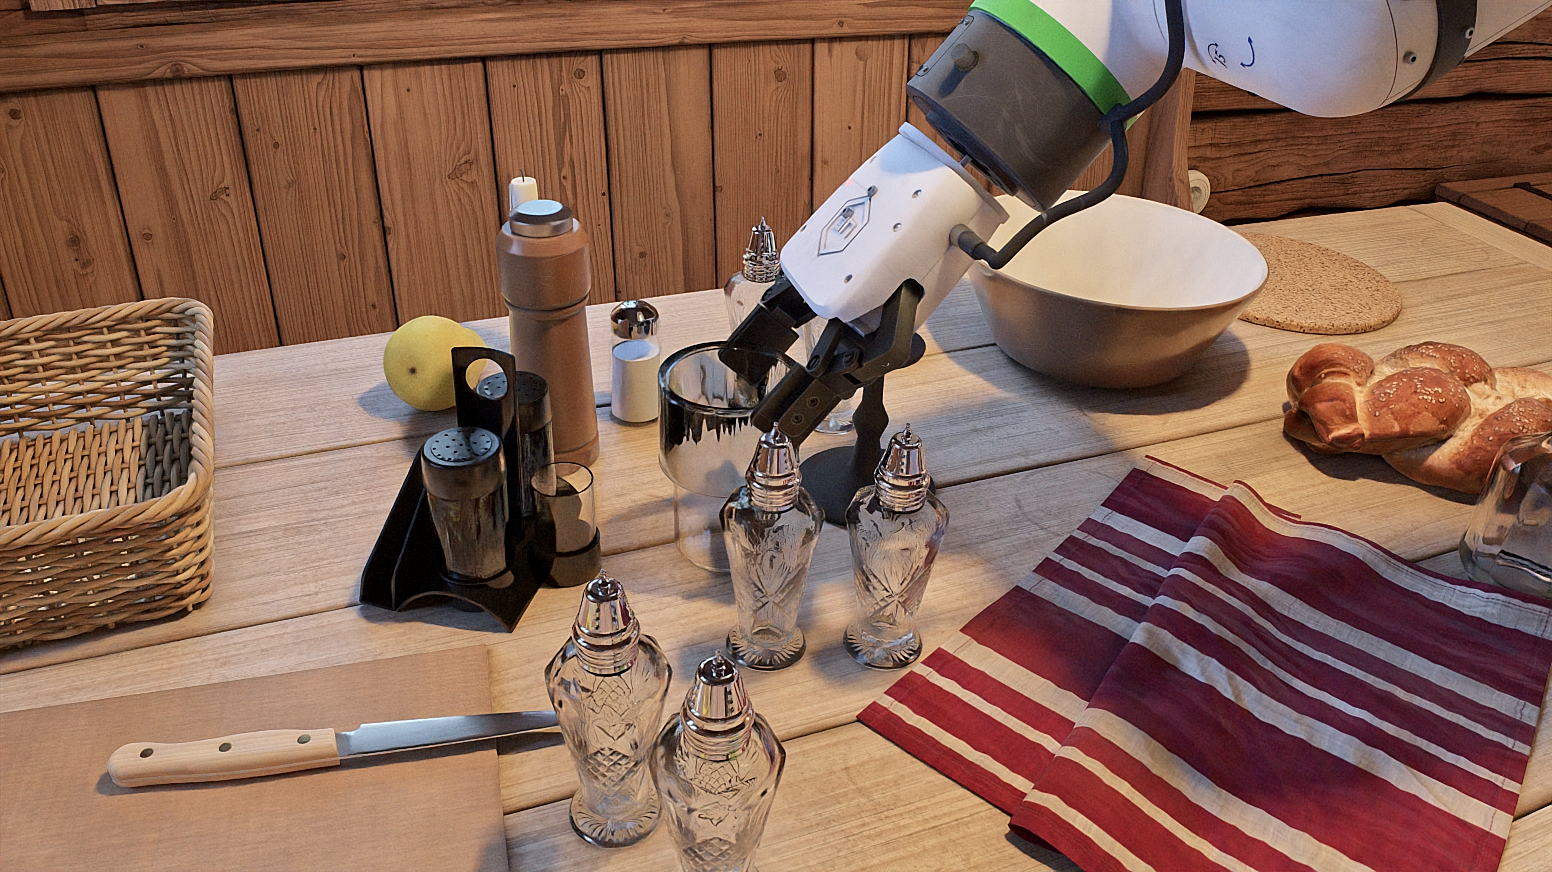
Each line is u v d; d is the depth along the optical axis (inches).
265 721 21.05
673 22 54.68
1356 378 30.82
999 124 21.20
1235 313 31.40
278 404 31.40
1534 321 39.58
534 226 25.58
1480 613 25.06
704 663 15.80
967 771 20.85
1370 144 79.67
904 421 31.83
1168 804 20.12
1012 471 29.87
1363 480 30.03
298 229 52.88
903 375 34.16
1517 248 45.94
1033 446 30.93
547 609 24.43
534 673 22.74
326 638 23.35
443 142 53.77
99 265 50.21
